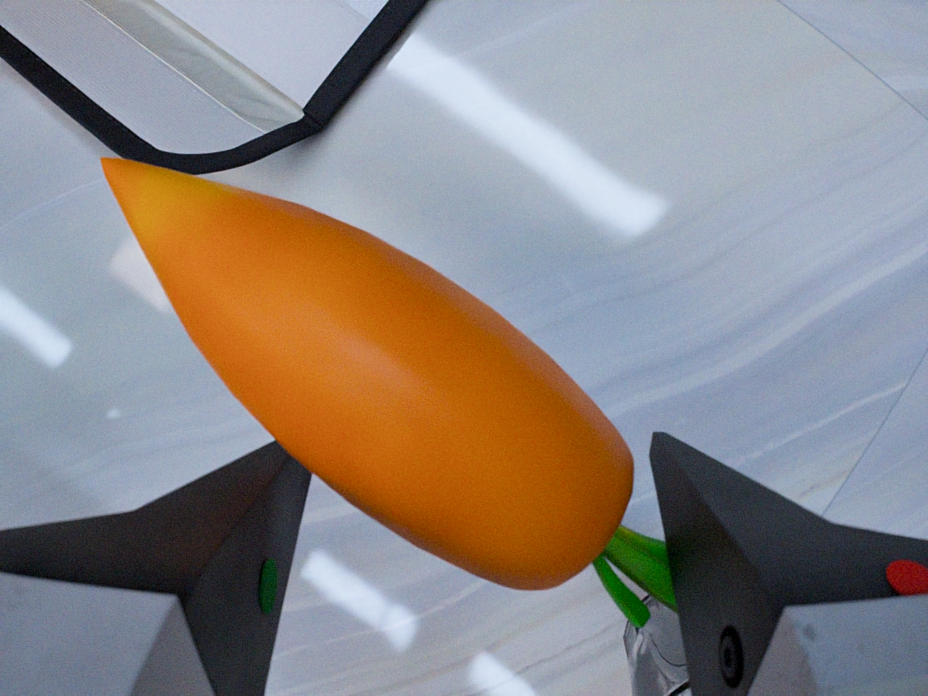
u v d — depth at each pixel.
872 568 0.073
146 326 0.236
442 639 0.240
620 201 0.225
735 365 0.227
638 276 0.226
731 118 0.220
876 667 0.058
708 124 0.221
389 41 0.217
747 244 0.223
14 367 0.241
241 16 0.214
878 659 0.059
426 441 0.095
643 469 0.231
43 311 0.238
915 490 0.226
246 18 0.214
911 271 0.221
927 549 0.076
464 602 0.238
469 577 0.237
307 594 0.241
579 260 0.227
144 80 0.200
